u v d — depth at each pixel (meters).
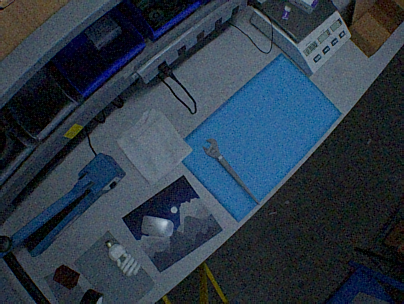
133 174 0.839
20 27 0.287
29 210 0.815
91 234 0.807
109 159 0.751
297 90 0.886
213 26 0.702
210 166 0.843
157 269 0.793
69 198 0.686
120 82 0.646
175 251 0.802
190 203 0.825
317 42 0.843
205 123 0.864
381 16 0.916
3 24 0.265
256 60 0.904
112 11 0.594
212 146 0.839
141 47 0.604
